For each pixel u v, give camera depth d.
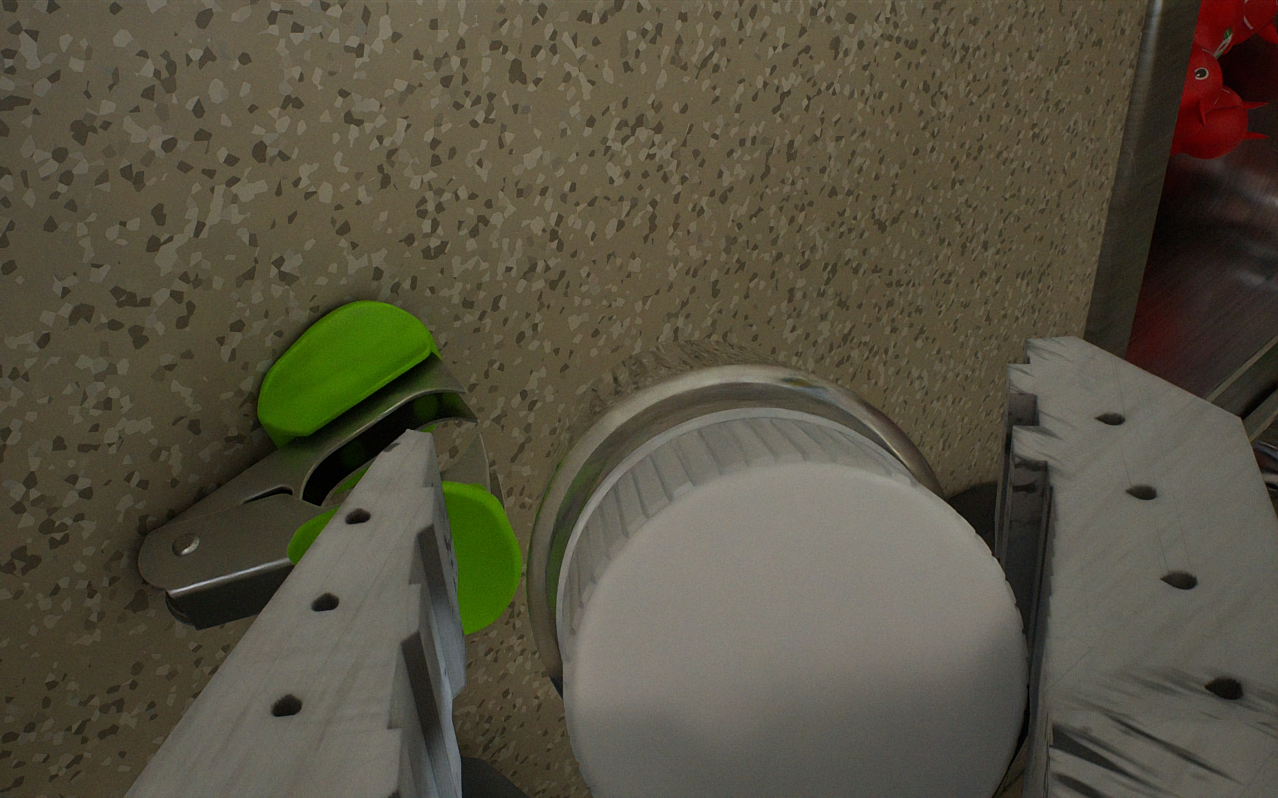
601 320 0.302
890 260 0.380
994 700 0.084
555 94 0.264
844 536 0.083
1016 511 0.099
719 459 0.087
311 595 0.091
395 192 0.246
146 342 0.221
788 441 0.089
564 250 0.284
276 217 0.230
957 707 0.084
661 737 0.084
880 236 0.371
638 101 0.282
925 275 0.398
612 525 0.089
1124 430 0.099
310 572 0.094
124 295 0.215
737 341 0.342
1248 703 0.073
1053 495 0.093
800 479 0.083
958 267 0.411
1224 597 0.081
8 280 0.200
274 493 0.248
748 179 0.319
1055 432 0.100
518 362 0.288
